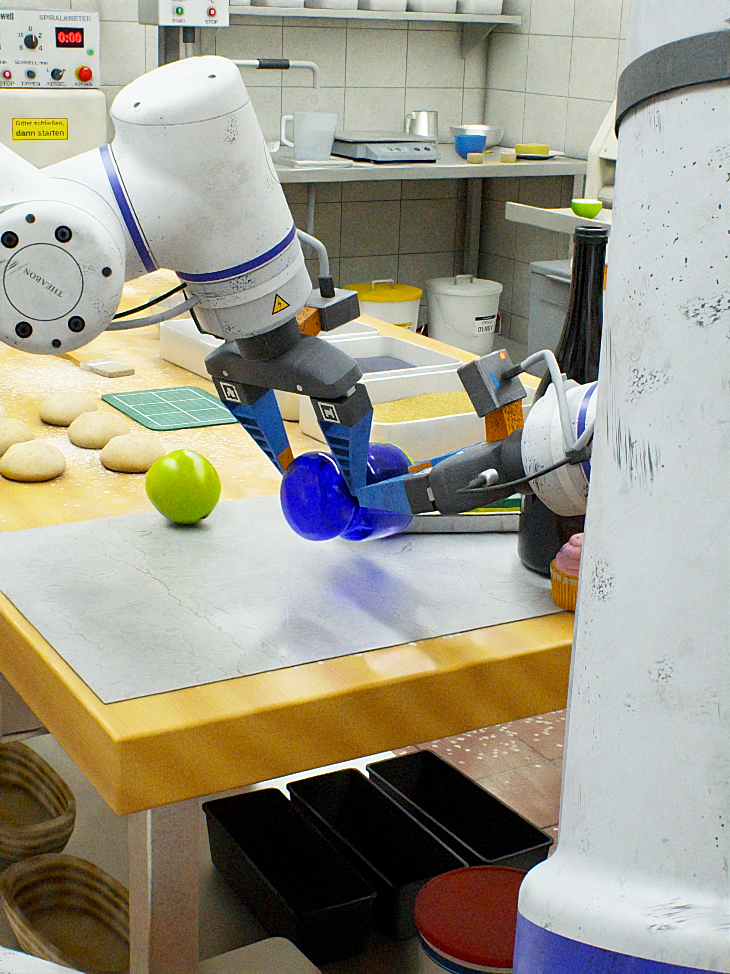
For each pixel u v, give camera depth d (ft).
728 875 1.714
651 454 1.825
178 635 3.868
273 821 7.093
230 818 6.995
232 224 3.672
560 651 3.922
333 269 18.133
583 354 4.203
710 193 1.816
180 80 3.597
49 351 3.198
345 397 3.925
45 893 6.508
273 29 16.897
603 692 1.842
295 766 3.593
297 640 3.864
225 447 5.532
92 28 13.798
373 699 3.655
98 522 4.679
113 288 3.173
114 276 3.167
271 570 4.334
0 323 3.156
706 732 1.739
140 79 3.702
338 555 4.472
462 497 3.747
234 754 3.494
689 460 1.788
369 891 6.298
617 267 1.940
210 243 3.692
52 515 4.741
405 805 7.064
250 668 3.691
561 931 1.782
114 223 3.411
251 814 7.045
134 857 3.616
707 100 1.834
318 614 4.034
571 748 1.914
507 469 3.807
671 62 1.872
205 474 4.619
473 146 16.444
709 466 1.774
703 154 1.828
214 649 3.792
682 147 1.850
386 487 3.927
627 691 1.807
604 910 1.745
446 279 17.638
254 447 5.545
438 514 4.622
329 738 3.621
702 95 1.839
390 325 7.764
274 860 7.020
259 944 5.716
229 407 4.282
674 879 1.735
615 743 1.812
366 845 7.174
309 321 4.062
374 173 15.425
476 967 5.506
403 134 16.584
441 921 5.691
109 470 5.213
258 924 6.539
